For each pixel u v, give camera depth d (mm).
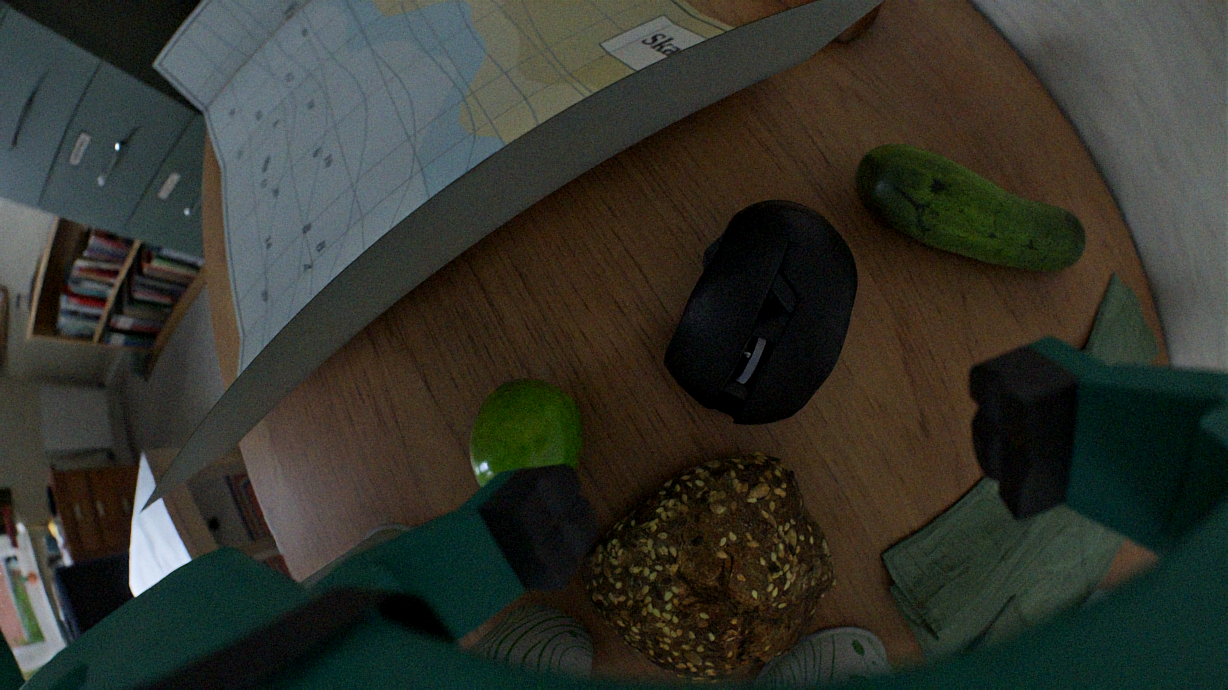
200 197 725
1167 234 102
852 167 183
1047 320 154
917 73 179
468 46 227
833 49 189
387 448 208
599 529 187
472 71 224
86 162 357
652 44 201
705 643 135
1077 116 149
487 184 104
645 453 187
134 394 1445
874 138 182
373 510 207
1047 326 154
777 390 162
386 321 215
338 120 241
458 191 94
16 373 636
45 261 497
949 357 166
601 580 158
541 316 201
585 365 195
